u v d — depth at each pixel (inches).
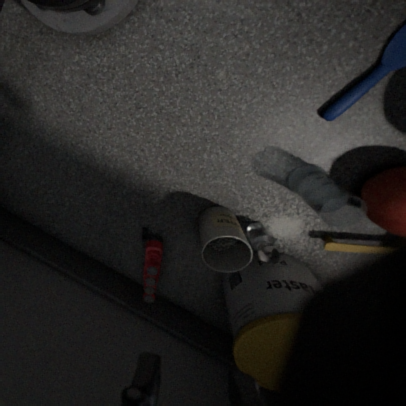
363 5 10.75
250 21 11.87
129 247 19.06
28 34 14.51
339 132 12.83
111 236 19.04
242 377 5.43
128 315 18.15
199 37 12.60
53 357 14.04
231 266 14.24
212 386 16.64
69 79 15.00
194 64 13.14
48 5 9.82
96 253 20.10
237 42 12.32
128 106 14.82
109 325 16.93
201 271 18.37
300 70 12.17
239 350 13.87
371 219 12.58
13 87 16.05
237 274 16.38
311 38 11.59
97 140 16.16
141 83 14.13
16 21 14.38
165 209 17.01
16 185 19.23
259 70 12.57
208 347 18.36
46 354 14.01
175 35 12.81
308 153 13.56
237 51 12.47
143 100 14.48
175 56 13.19
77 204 18.59
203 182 15.61
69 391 13.13
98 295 18.40
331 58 11.71
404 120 12.00
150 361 5.91
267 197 15.04
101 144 16.20
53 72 15.06
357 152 13.00
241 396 4.96
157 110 14.52
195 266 18.32
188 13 12.31
